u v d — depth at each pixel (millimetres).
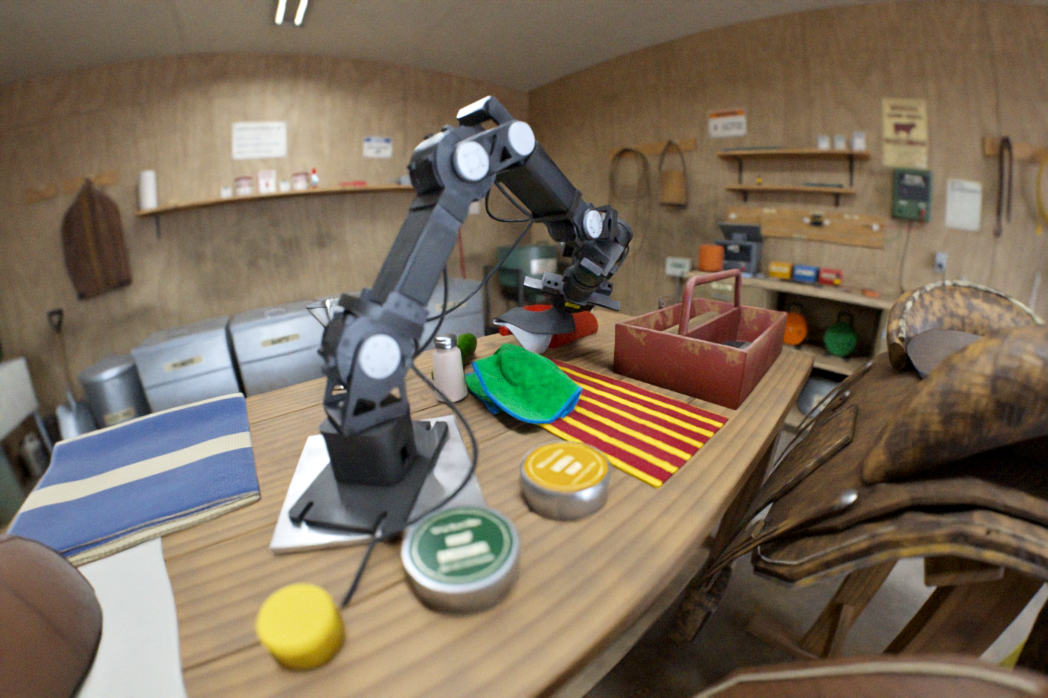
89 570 183
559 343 853
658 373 622
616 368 691
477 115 384
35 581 98
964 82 903
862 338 1822
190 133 1753
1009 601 125
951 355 206
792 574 263
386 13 1815
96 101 1188
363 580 261
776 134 1939
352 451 345
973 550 133
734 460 405
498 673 191
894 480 245
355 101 2499
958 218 1196
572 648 208
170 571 222
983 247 1112
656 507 344
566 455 383
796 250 2069
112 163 1422
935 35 915
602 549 298
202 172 1902
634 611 247
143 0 853
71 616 113
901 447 236
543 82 3305
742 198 2269
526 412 519
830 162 1727
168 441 420
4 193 871
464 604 230
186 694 128
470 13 1959
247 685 151
